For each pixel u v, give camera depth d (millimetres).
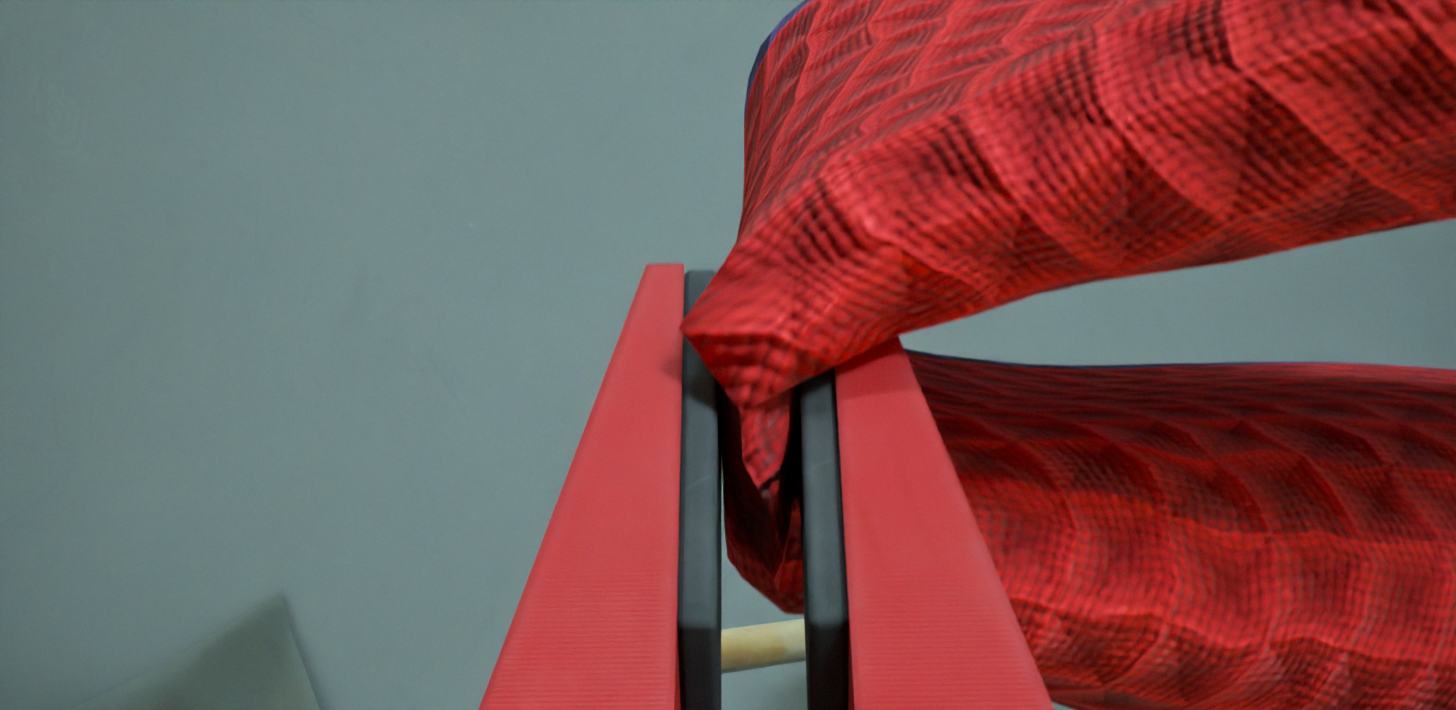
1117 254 149
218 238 551
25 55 582
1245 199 146
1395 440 200
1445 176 147
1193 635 176
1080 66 148
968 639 134
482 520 513
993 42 205
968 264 149
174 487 557
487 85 513
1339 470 191
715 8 485
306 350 537
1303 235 151
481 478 513
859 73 214
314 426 536
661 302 159
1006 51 200
